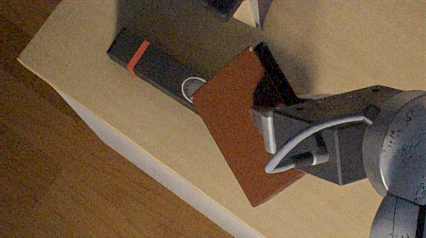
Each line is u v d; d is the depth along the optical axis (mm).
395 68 1176
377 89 858
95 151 1758
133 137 1166
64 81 1175
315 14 1184
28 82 1774
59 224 1742
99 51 1180
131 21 1184
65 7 1187
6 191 1750
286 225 1153
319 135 787
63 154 1758
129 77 1176
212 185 1159
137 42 1143
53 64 1178
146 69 1139
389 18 1183
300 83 1174
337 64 1177
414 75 1174
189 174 1161
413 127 725
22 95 1771
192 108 1149
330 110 818
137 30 1183
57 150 1759
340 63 1177
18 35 1785
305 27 1182
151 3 1187
